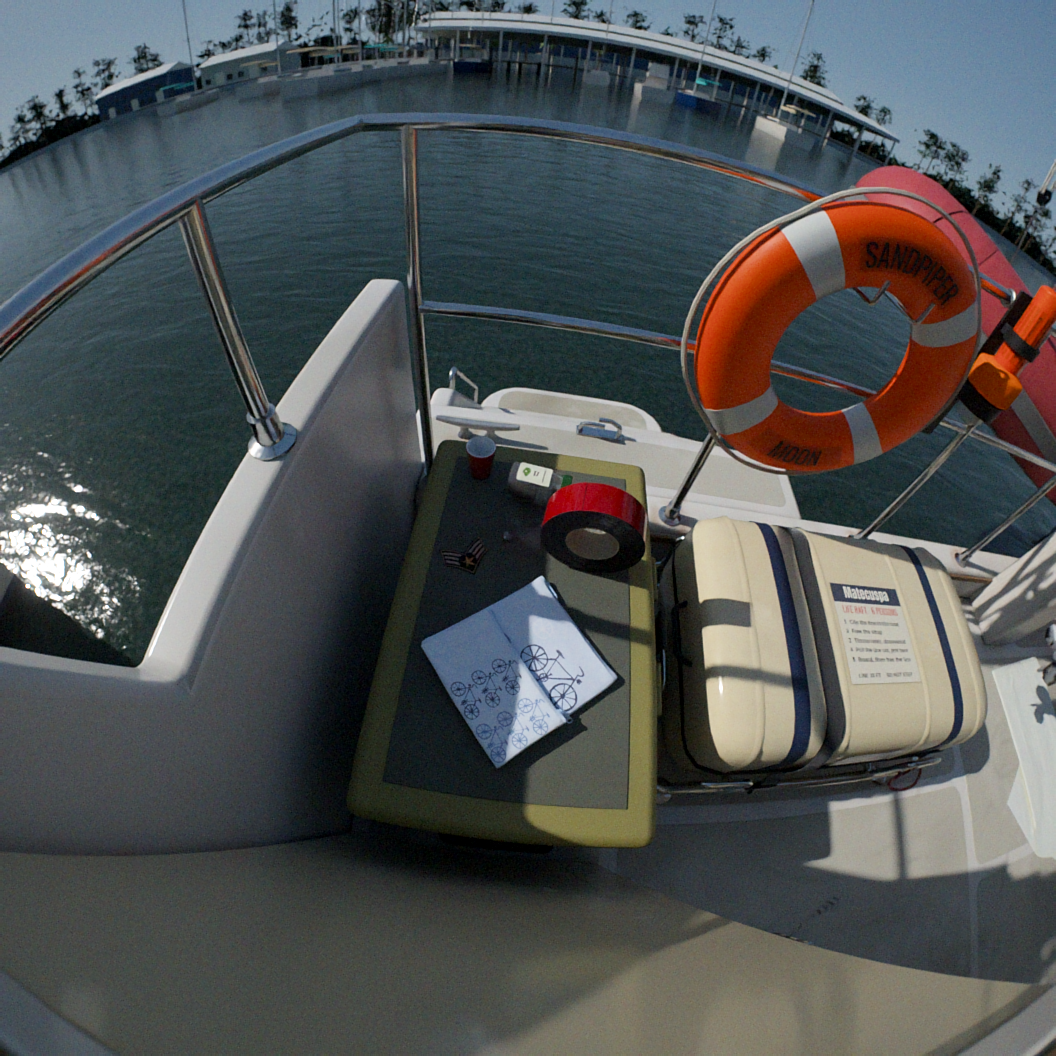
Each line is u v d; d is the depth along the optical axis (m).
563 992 0.157
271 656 0.449
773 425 0.679
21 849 0.115
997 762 0.833
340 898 0.270
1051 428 0.871
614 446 1.211
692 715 0.676
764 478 1.204
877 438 0.654
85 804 0.174
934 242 0.386
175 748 0.277
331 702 0.644
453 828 0.442
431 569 0.636
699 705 0.659
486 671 0.542
